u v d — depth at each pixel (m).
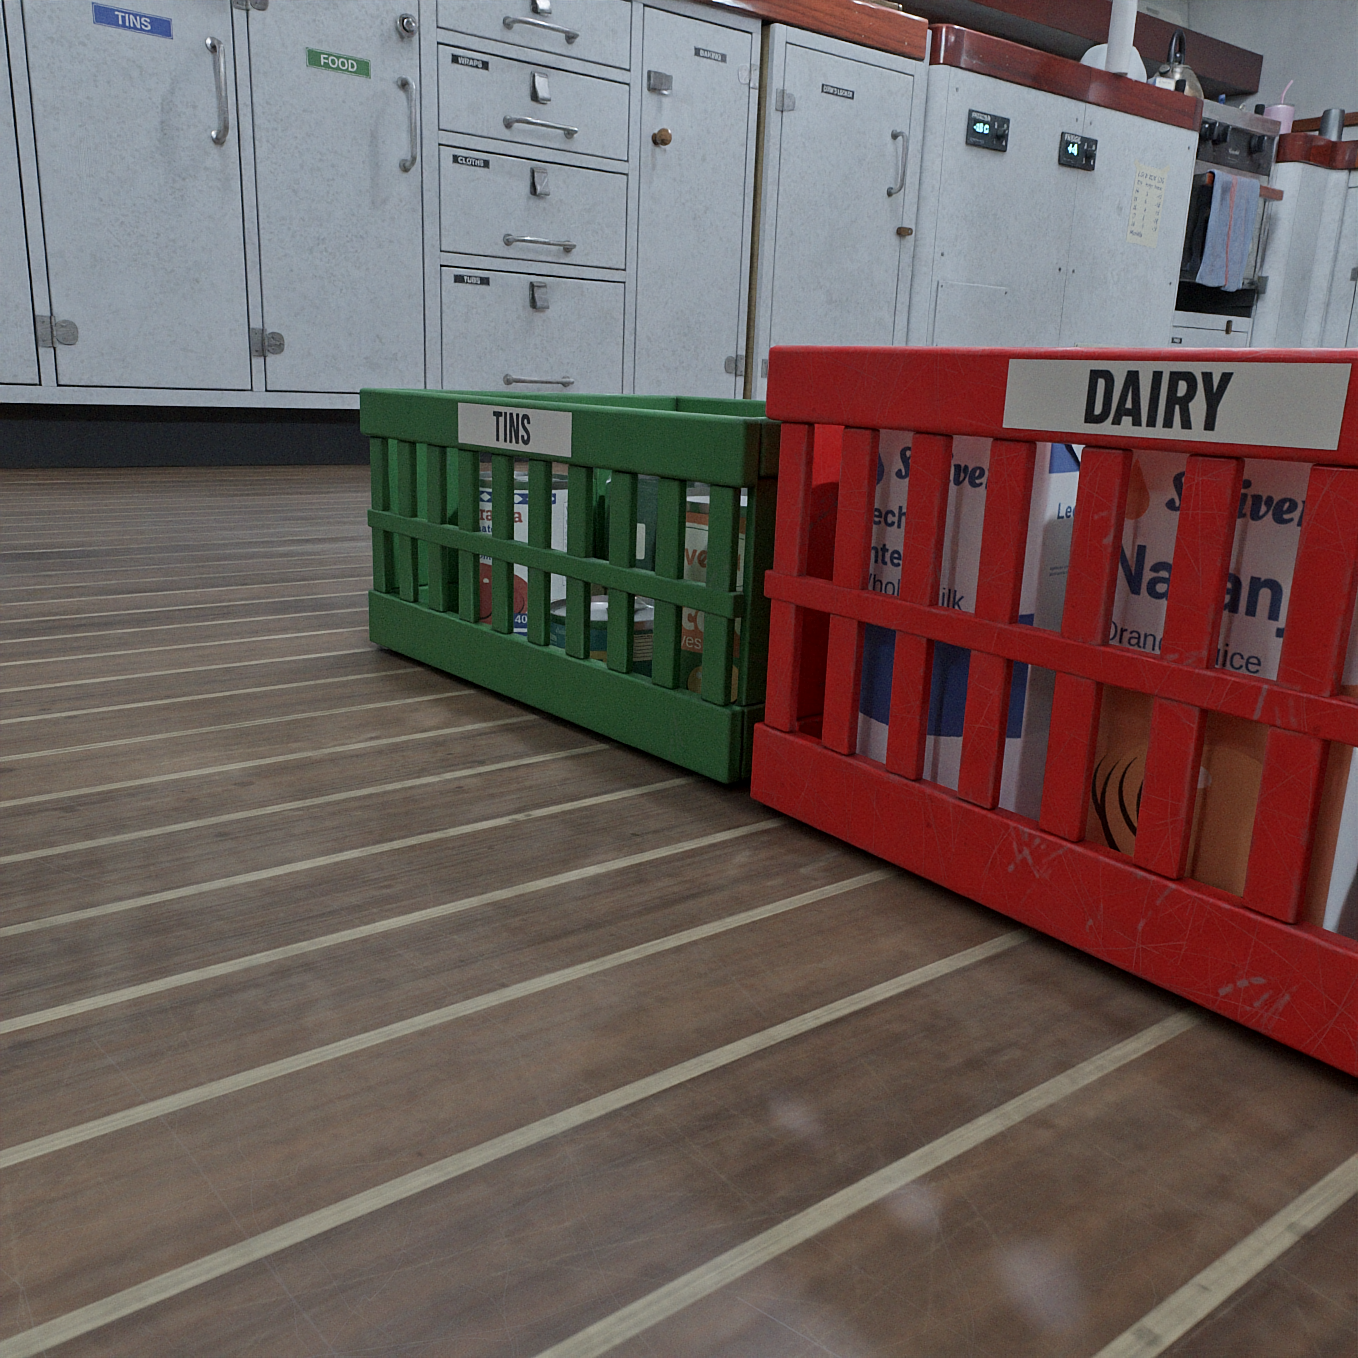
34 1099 0.320
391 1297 0.257
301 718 0.661
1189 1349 0.252
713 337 2.629
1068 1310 0.261
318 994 0.376
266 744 0.614
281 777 0.567
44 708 0.661
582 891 0.456
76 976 0.382
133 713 0.658
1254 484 0.371
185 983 0.380
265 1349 0.243
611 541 0.611
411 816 0.525
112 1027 0.354
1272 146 3.902
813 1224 0.283
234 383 2.036
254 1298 0.256
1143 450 0.400
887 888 0.470
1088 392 0.385
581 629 0.640
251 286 2.021
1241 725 0.383
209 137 1.937
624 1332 0.250
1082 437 0.389
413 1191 0.289
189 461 2.066
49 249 1.835
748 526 0.548
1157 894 0.388
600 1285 0.262
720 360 2.654
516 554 0.676
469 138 2.199
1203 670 0.368
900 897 0.462
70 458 1.954
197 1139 0.306
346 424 2.219
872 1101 0.332
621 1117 0.320
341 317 2.123
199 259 1.964
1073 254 3.277
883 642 0.498
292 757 0.596
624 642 0.613
